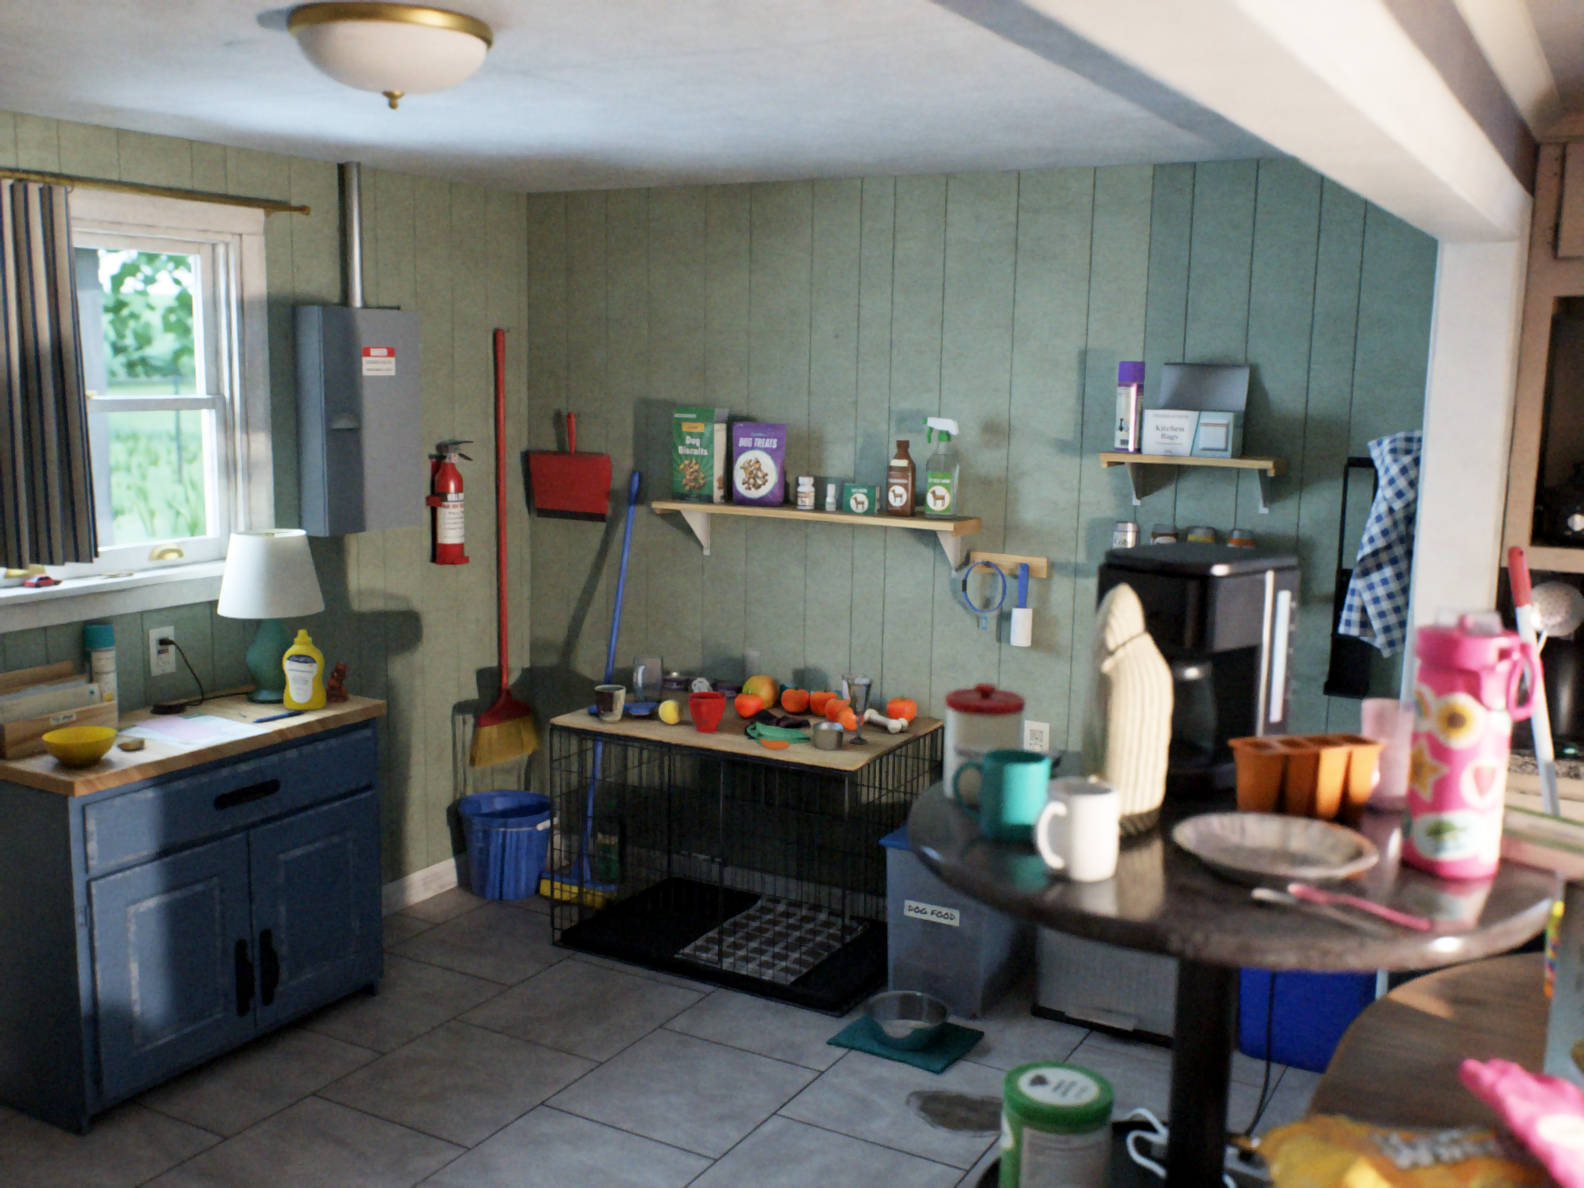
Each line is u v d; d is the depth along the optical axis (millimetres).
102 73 2798
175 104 3142
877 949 4277
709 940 4275
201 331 3848
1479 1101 1866
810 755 3855
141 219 3566
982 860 1786
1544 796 2640
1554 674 3028
